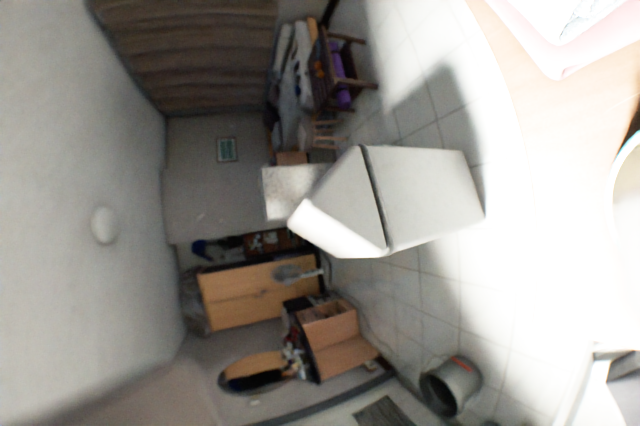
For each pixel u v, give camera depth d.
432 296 1.107
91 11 0.743
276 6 1.392
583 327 0.092
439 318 1.056
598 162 0.083
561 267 0.120
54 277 0.679
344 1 1.391
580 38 0.060
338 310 2.415
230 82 2.265
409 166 0.663
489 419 0.643
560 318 0.115
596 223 0.090
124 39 1.196
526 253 0.596
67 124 0.836
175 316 2.319
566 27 0.063
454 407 0.727
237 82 2.302
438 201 0.670
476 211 0.741
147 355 1.426
